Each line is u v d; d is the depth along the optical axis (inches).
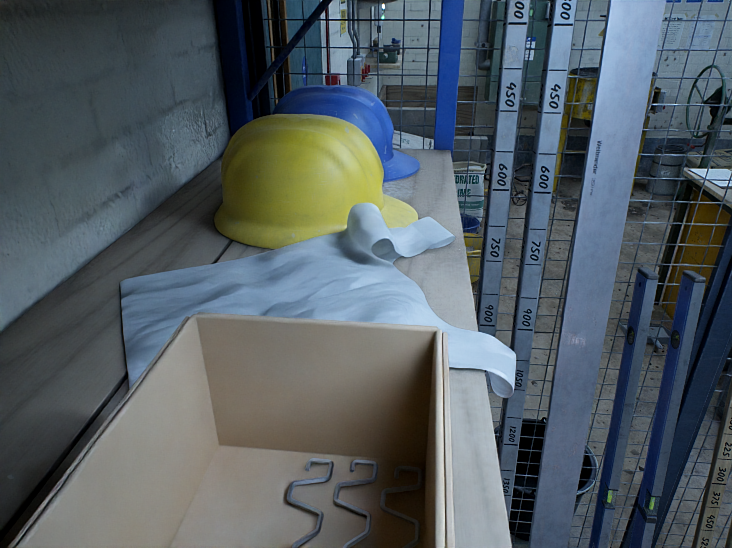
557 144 40.35
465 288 22.83
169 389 11.63
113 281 23.39
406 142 162.51
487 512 13.03
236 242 27.02
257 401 13.84
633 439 93.15
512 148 40.90
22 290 21.50
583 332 47.30
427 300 21.95
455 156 176.26
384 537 12.26
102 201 26.67
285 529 12.44
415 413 13.45
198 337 13.01
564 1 37.06
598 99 40.69
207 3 38.51
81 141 24.83
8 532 12.58
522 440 83.19
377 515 12.77
